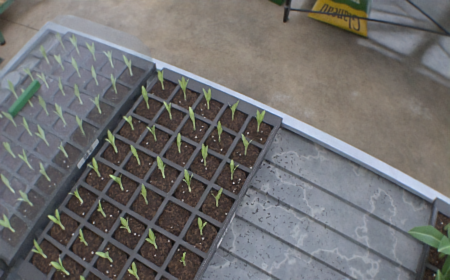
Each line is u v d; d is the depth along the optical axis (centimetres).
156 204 66.4
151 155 70.6
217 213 65.3
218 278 66.2
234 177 68.3
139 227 64.6
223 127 73.0
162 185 68.0
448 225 61.6
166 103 76.1
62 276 61.0
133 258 61.8
